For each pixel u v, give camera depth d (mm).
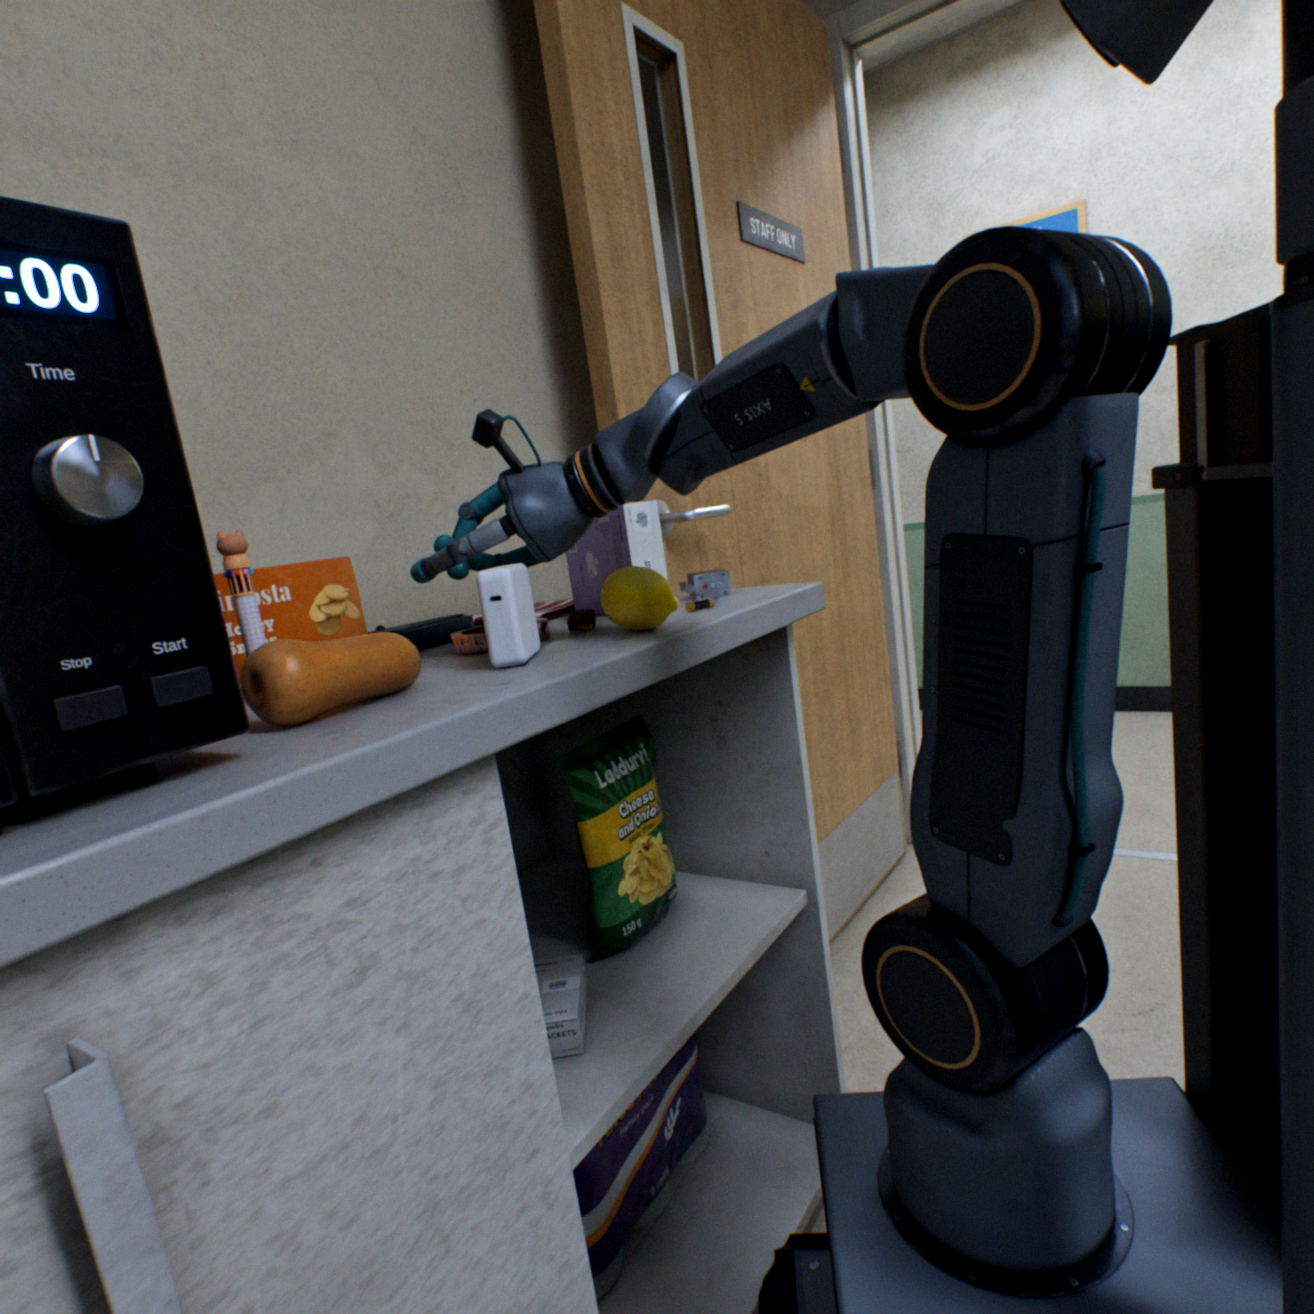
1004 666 446
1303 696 335
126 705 415
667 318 1373
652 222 1342
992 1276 517
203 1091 405
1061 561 411
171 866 371
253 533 950
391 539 1109
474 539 699
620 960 969
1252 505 474
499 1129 568
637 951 984
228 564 658
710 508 1354
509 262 1306
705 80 1482
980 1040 489
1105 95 2847
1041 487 408
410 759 481
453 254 1210
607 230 1254
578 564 980
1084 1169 505
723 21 1535
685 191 1460
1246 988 544
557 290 1401
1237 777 524
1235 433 492
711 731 1102
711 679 1083
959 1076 510
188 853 377
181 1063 397
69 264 397
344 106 1062
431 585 1164
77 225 401
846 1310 511
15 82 769
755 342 583
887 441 2181
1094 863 478
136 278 423
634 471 682
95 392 407
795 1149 1119
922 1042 527
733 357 597
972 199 3140
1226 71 2662
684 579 1410
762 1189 1061
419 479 1150
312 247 1020
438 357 1183
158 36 875
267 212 972
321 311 1029
